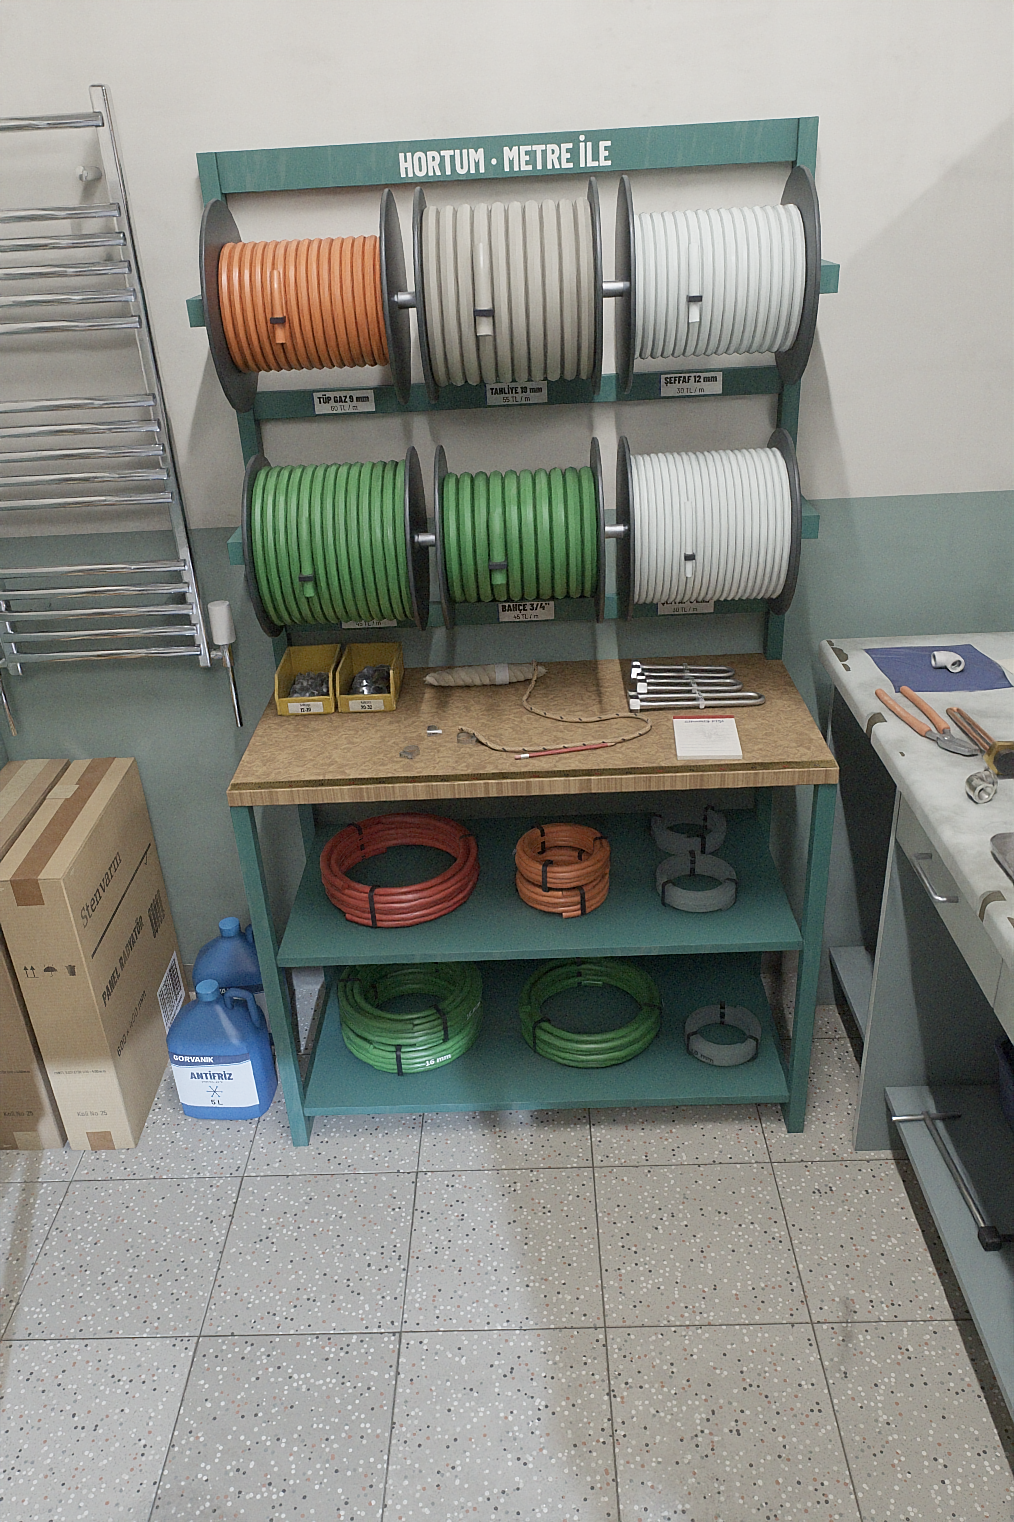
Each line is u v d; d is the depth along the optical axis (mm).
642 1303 1867
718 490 1793
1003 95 1794
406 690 2158
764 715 1982
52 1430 1727
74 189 1873
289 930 2082
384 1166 2155
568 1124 2225
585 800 2401
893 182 1853
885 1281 1881
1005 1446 1633
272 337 1693
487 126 1823
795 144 1799
